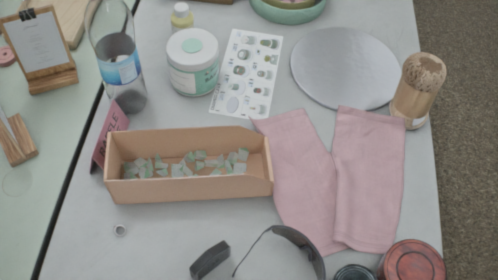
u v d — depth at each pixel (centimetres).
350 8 122.3
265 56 110.7
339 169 90.8
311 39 113.4
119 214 86.5
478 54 219.9
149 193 84.5
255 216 87.6
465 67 214.2
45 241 83.2
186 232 85.2
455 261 159.5
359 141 97.9
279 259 83.0
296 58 109.5
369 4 123.7
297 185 91.4
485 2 244.2
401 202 90.5
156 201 87.7
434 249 79.7
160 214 86.9
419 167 95.2
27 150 91.2
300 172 93.1
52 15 89.3
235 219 87.1
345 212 85.2
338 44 112.9
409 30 118.8
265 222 87.0
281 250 84.0
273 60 110.1
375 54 111.6
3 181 88.9
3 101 100.1
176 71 96.8
